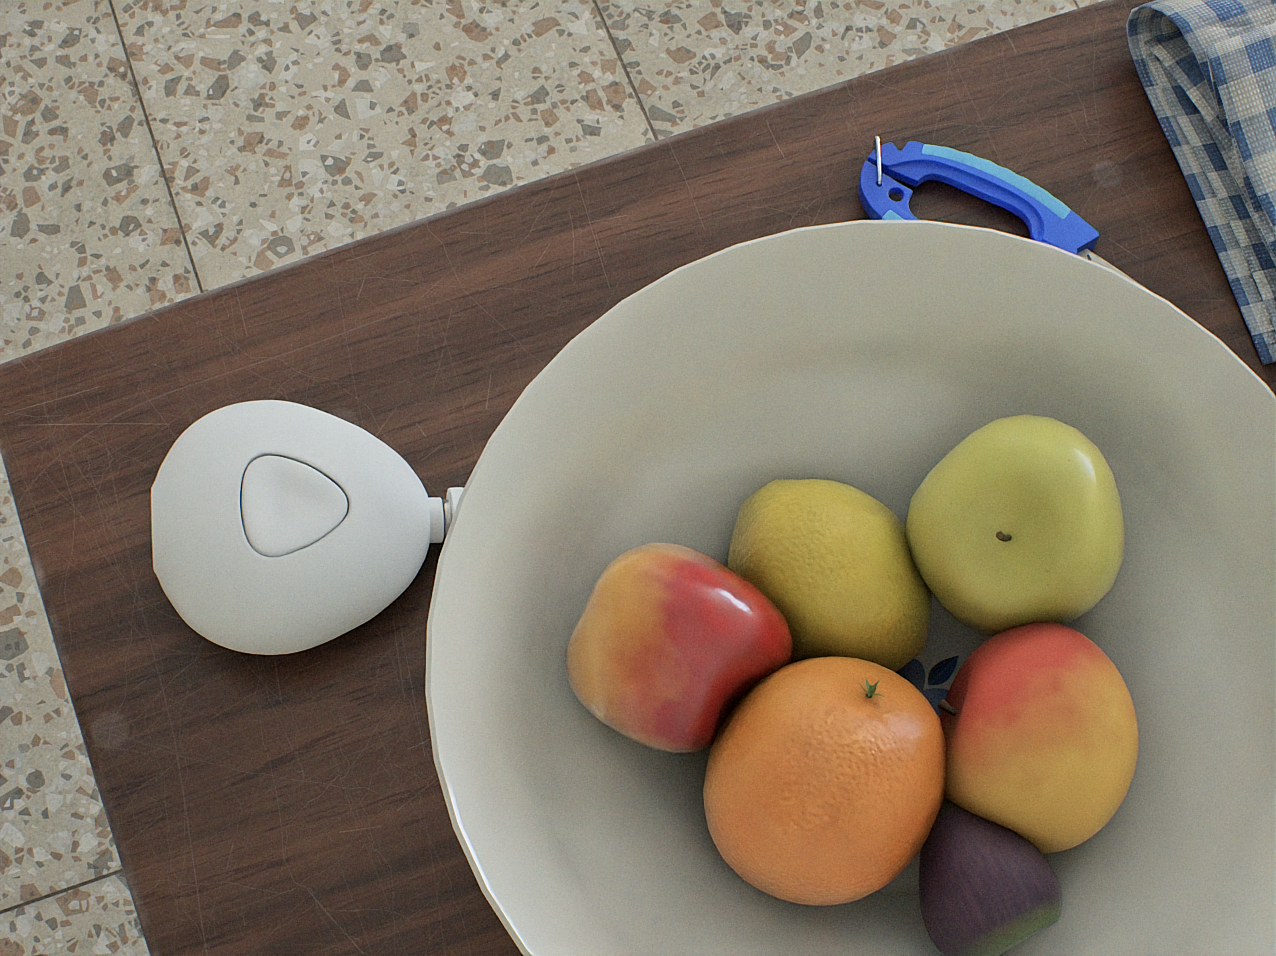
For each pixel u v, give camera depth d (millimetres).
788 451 725
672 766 695
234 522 693
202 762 710
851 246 695
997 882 634
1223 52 750
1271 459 674
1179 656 698
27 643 1600
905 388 726
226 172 1754
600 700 657
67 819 1548
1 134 1769
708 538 719
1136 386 700
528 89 1785
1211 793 675
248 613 691
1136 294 684
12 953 1510
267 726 715
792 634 681
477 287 778
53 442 754
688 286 688
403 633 728
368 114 1776
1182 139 800
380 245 784
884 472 729
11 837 1542
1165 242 787
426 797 707
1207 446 691
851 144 802
